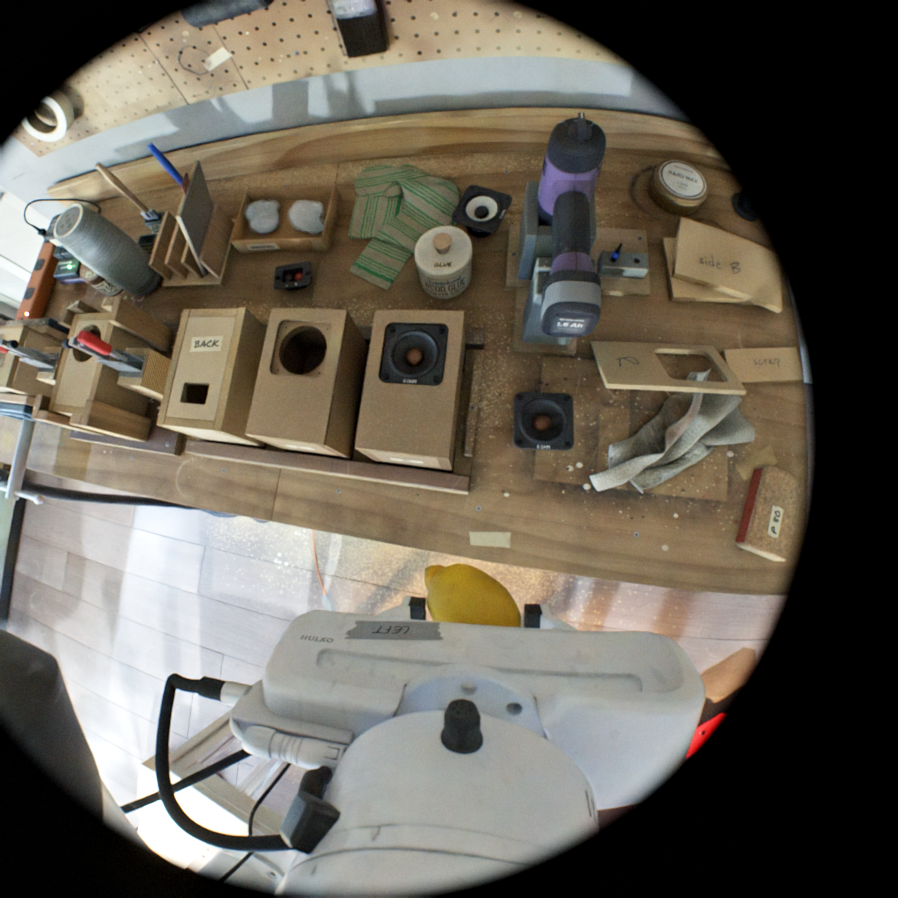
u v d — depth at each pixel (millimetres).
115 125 614
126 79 516
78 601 1691
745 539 391
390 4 390
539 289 399
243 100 584
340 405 474
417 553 1352
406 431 413
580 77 453
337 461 525
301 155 655
